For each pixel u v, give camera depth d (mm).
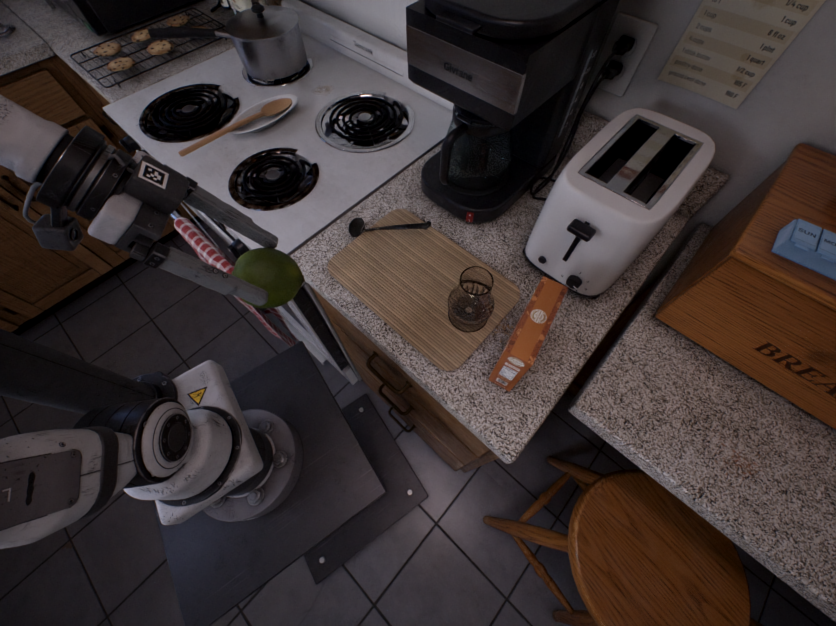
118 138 1383
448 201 677
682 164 494
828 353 429
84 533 1225
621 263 509
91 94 1250
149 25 1093
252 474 453
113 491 287
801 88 488
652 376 540
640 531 688
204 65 1000
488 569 1158
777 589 1121
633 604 634
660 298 606
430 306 601
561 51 461
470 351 559
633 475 736
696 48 534
